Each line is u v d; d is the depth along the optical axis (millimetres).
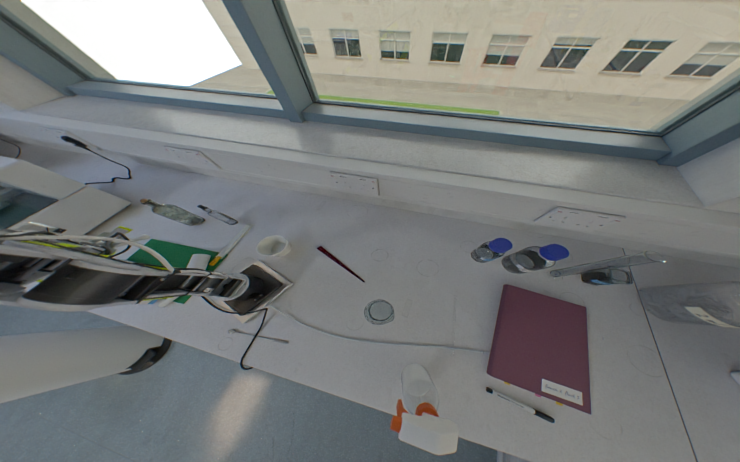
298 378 453
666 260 609
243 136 602
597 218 448
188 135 616
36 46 702
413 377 380
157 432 1005
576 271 593
